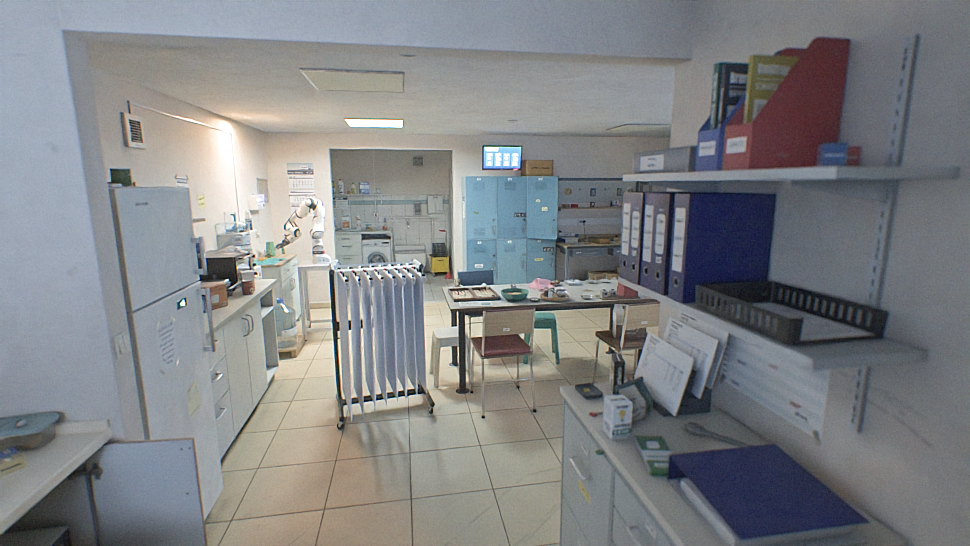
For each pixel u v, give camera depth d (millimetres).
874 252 1103
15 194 1467
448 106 4104
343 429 3331
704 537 1065
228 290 3296
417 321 3492
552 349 4806
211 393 2454
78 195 1498
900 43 1043
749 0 1484
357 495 2623
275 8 1506
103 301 1567
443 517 2448
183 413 2143
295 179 6203
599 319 5978
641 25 1726
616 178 6949
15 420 1526
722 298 1224
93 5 1418
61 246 1514
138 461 1625
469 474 2808
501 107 4169
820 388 1277
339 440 3185
